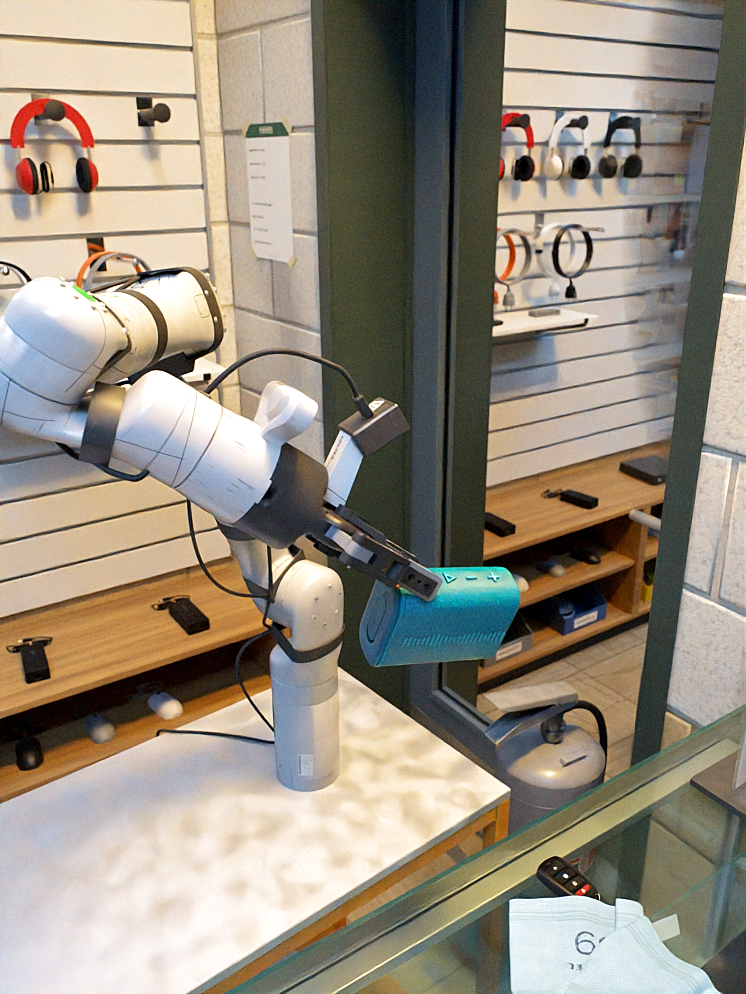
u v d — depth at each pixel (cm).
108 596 232.4
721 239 107.0
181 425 59.2
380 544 63.6
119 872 107.3
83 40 188.5
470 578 72.8
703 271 110.0
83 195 196.7
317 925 102.7
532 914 82.8
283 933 99.0
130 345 63.1
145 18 193.0
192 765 126.1
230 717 136.8
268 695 142.4
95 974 93.9
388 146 182.9
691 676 126.7
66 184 194.0
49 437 57.5
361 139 178.9
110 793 120.6
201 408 60.4
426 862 113.3
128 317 66.7
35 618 222.7
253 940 97.9
